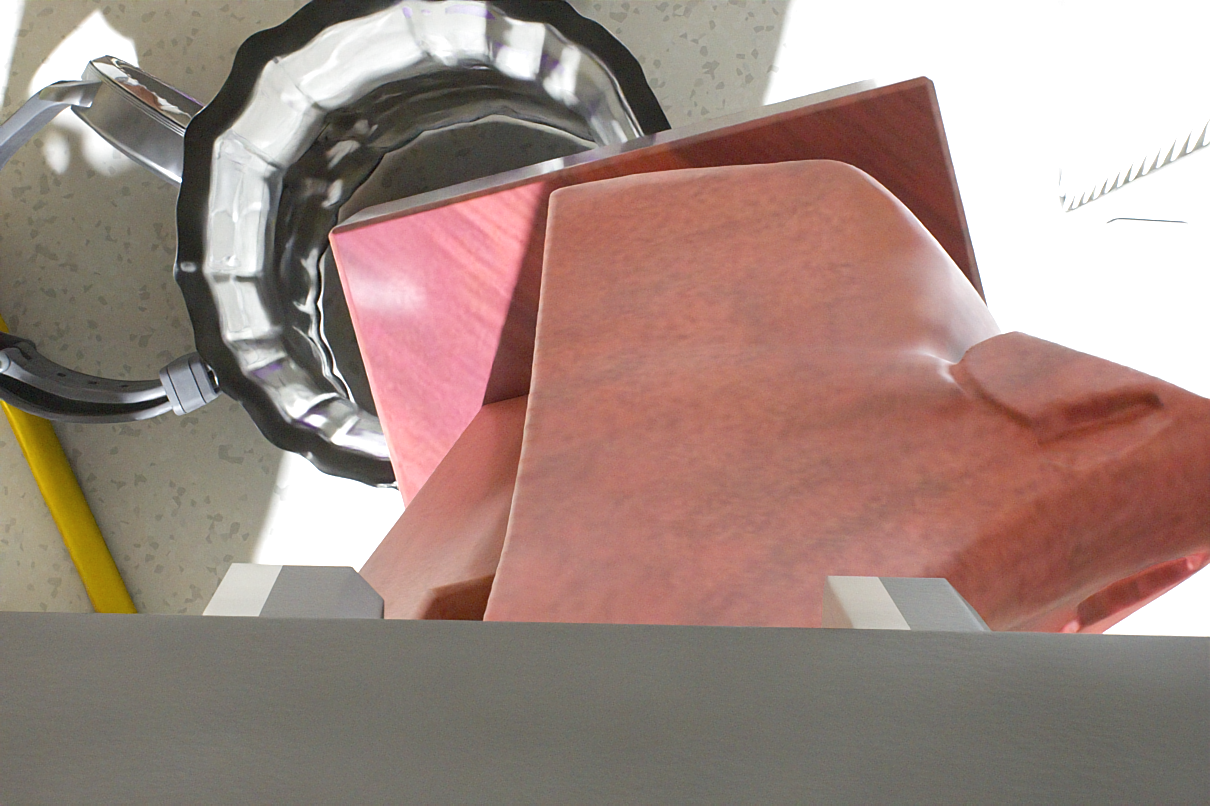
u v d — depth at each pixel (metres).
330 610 0.151
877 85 0.264
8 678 0.094
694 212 0.238
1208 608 0.556
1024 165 0.558
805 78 0.558
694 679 0.096
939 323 0.220
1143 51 0.470
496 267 0.267
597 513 0.192
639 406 0.207
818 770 0.088
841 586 0.161
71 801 0.084
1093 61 0.525
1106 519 0.198
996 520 0.193
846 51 0.558
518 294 0.267
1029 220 0.557
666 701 0.094
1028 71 0.558
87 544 0.552
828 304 0.222
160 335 0.559
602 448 0.201
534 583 0.179
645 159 0.264
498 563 0.193
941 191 0.262
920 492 0.196
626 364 0.214
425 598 0.188
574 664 0.097
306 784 0.086
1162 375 0.557
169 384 0.527
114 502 0.558
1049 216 0.557
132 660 0.096
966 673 0.097
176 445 0.558
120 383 0.544
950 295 0.226
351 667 0.096
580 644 0.099
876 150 0.262
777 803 0.085
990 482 0.197
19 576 0.558
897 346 0.216
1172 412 0.205
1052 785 0.087
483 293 0.268
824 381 0.208
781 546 0.187
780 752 0.089
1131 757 0.090
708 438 0.203
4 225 0.559
